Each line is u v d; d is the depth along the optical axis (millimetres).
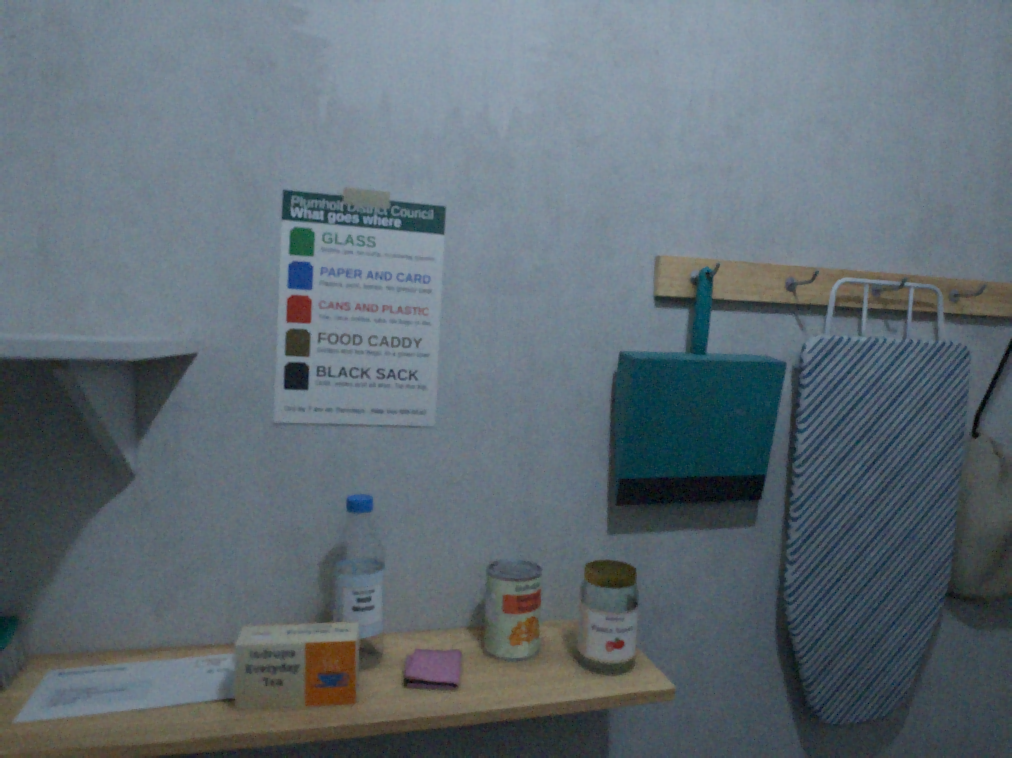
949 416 1034
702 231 967
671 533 991
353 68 828
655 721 1010
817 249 1019
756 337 1003
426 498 894
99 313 777
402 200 856
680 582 1002
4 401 758
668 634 1003
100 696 699
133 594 809
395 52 840
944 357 1021
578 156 911
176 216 791
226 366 818
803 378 963
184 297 800
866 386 987
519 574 838
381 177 848
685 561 1001
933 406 1024
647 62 926
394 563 890
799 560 983
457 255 880
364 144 839
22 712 660
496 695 742
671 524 990
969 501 1079
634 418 897
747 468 964
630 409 892
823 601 1001
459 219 877
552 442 933
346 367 853
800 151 999
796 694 1074
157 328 795
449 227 874
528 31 880
